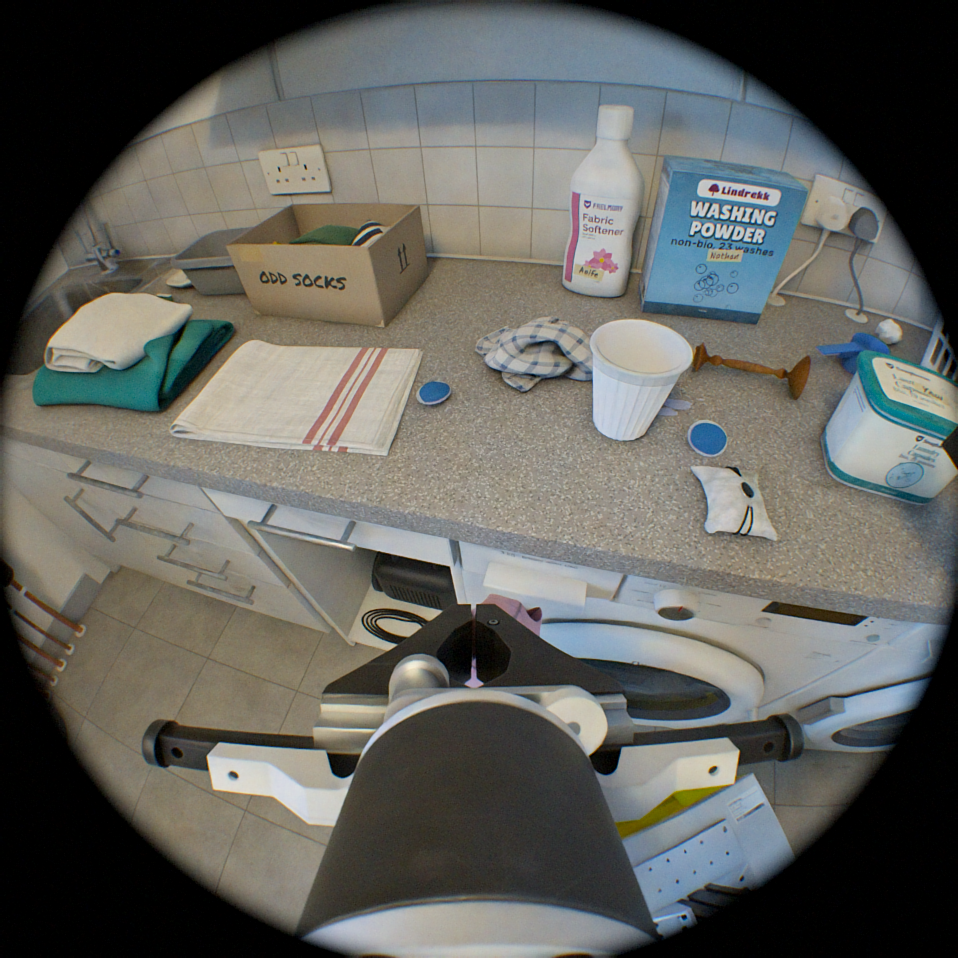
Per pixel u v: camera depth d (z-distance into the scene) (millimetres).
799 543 400
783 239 540
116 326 563
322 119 679
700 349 546
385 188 759
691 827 580
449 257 837
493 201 736
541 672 128
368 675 126
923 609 352
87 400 579
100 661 1227
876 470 408
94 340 544
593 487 456
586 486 457
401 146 694
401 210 700
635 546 408
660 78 532
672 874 533
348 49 583
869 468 410
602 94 567
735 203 521
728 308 638
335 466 491
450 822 54
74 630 1260
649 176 641
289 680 1199
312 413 544
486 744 71
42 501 1026
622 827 828
